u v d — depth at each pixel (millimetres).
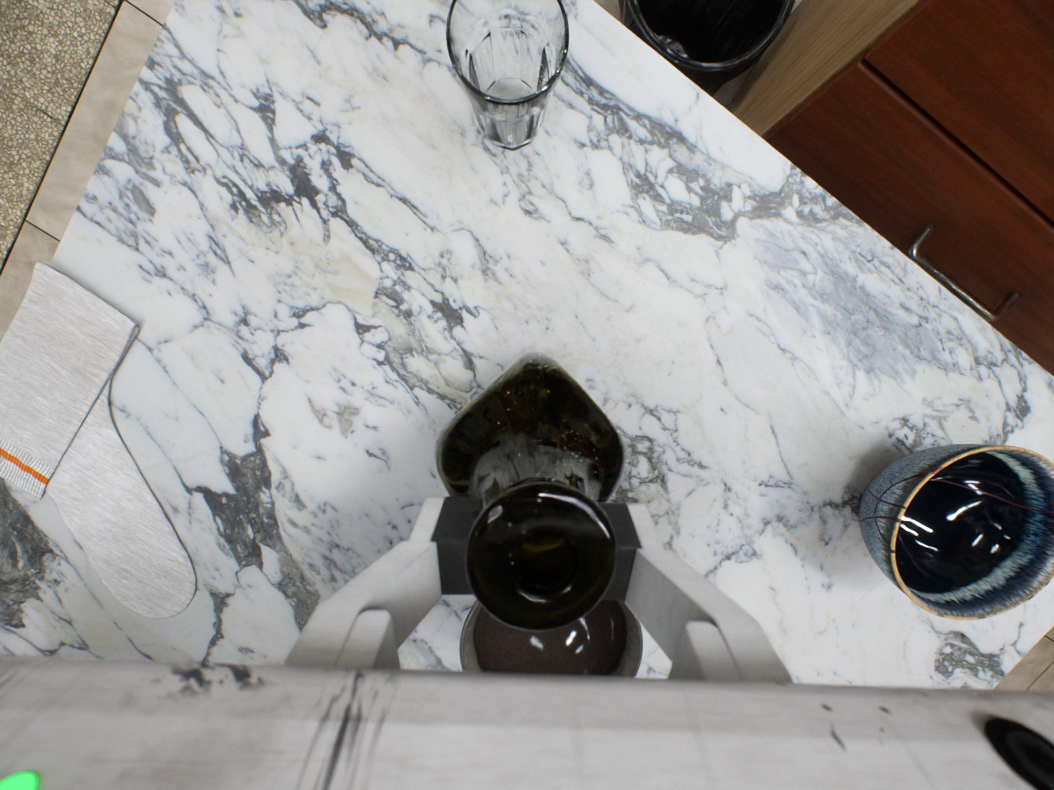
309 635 60
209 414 277
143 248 258
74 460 278
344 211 258
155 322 266
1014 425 293
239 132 249
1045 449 297
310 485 287
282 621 305
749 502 298
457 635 310
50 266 254
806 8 661
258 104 246
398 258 263
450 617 307
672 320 274
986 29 243
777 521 301
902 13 273
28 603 297
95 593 297
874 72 301
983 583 262
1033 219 325
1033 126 271
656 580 76
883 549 246
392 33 242
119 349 264
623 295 271
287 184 254
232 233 258
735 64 649
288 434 281
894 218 404
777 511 300
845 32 370
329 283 265
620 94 250
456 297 268
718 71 649
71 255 258
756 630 63
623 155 256
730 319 275
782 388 284
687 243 266
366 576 70
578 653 275
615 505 93
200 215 256
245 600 301
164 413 276
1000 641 323
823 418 288
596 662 265
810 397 286
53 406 269
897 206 390
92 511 284
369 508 291
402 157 253
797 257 269
